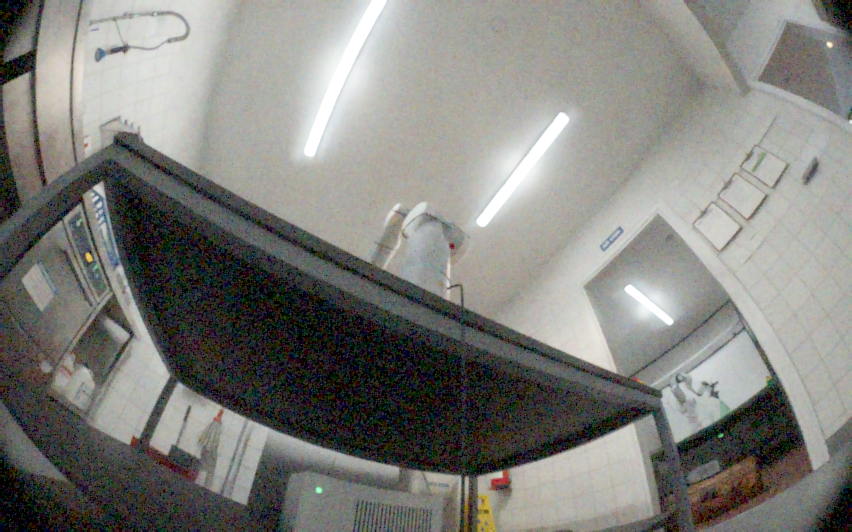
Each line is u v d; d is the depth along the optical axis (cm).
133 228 45.7
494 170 226.0
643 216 183.6
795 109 60.4
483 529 143.1
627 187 211.9
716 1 91.3
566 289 238.8
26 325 28.4
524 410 82.7
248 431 143.7
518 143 210.0
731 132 116.3
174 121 151.5
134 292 54.8
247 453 132.8
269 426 112.3
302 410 97.7
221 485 107.3
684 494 48.8
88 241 65.6
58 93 24.5
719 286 287.5
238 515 46.5
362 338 60.7
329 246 48.5
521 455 124.9
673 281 286.5
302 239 46.0
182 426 113.0
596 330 186.7
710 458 186.5
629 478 104.6
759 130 91.8
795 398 42.3
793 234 67.1
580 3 134.3
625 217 203.9
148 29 74.7
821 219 48.7
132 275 50.3
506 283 301.2
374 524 44.9
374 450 127.5
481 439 103.8
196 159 209.1
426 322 50.2
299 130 210.7
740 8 82.2
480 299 318.1
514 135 206.3
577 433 103.0
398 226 122.9
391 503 50.6
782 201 75.9
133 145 33.7
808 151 55.3
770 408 146.8
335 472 123.6
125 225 42.1
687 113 160.2
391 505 50.2
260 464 105.7
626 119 184.4
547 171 222.0
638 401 73.0
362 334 59.8
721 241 114.2
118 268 116.9
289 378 79.1
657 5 104.8
